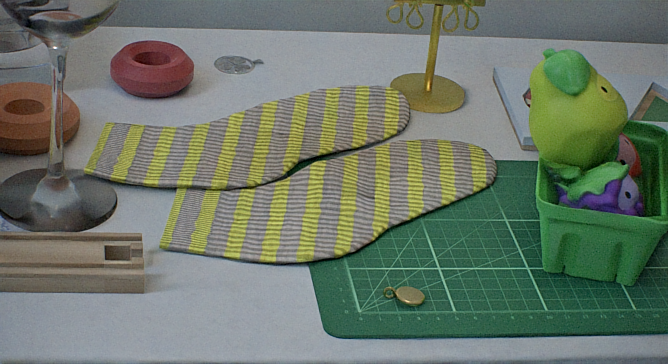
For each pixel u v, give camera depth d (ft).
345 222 2.731
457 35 3.679
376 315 2.514
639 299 2.628
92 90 3.148
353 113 3.135
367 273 2.623
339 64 3.368
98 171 2.804
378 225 2.737
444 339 2.488
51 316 2.437
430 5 3.628
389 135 3.078
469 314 2.541
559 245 2.626
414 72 3.369
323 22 3.612
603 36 3.735
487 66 3.435
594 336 2.533
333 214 2.750
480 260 2.693
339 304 2.532
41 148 2.867
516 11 3.668
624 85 3.343
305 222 2.723
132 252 2.569
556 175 2.656
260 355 2.403
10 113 2.881
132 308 2.480
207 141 2.968
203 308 2.501
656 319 2.577
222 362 2.387
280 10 3.580
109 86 3.171
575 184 2.627
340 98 3.186
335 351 2.431
